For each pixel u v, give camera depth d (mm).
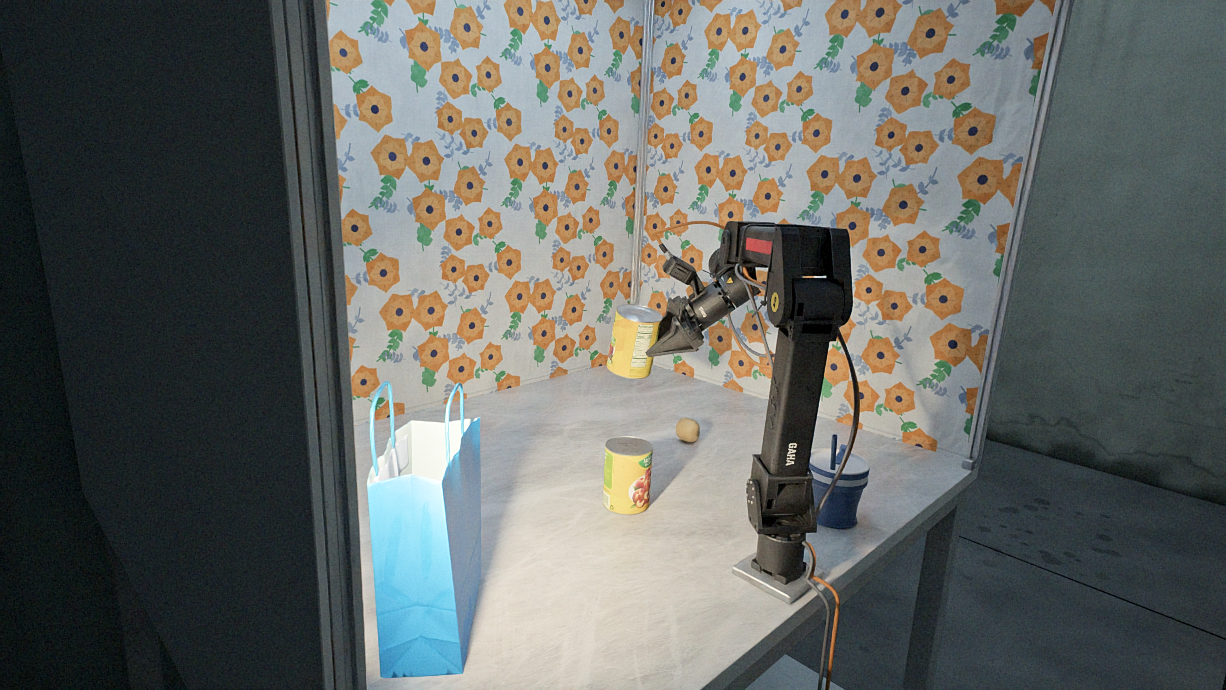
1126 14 3121
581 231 1698
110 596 1233
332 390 370
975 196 1246
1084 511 3014
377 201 1312
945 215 1286
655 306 1839
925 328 1343
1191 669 2078
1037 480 3299
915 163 1310
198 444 527
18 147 1027
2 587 1125
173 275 502
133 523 790
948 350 1319
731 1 1538
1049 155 3394
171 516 637
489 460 1241
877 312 1406
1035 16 1146
